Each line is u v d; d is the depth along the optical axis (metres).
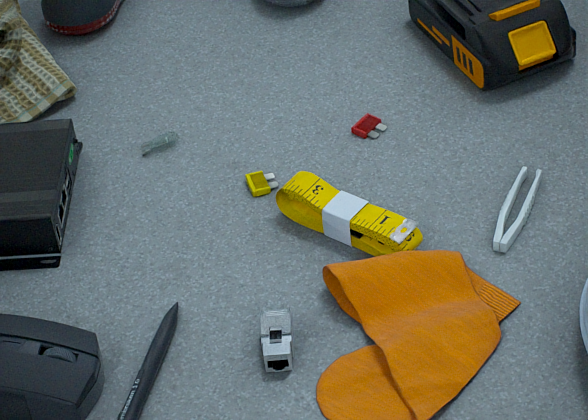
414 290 0.873
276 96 1.040
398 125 1.004
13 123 0.991
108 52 1.099
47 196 0.931
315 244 0.925
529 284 0.882
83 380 0.827
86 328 0.889
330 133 1.004
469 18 1.014
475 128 0.994
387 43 1.075
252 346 0.866
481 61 1.006
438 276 0.877
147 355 0.856
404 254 0.880
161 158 1.001
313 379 0.842
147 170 0.993
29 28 1.109
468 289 0.875
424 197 0.948
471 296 0.872
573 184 0.944
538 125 0.991
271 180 0.974
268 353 0.839
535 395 0.819
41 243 0.931
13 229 0.923
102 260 0.932
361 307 0.866
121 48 1.101
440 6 1.058
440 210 0.937
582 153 0.966
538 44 1.012
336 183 0.966
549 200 0.935
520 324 0.859
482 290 0.879
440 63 1.052
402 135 0.996
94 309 0.900
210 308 0.892
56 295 0.912
